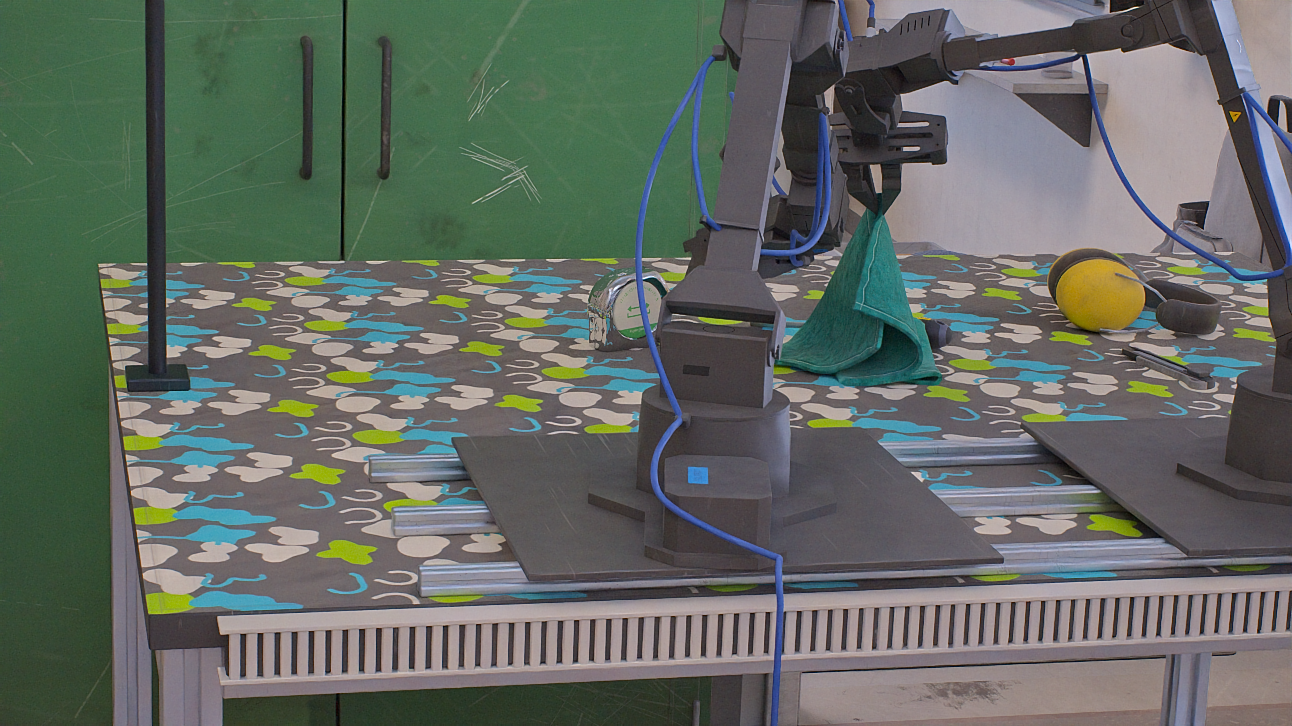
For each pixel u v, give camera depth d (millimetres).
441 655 2021
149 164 2566
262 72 3246
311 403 2579
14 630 3353
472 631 2021
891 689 4279
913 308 3074
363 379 2673
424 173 3319
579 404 2613
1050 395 2717
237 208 3281
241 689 2034
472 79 3302
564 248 3380
